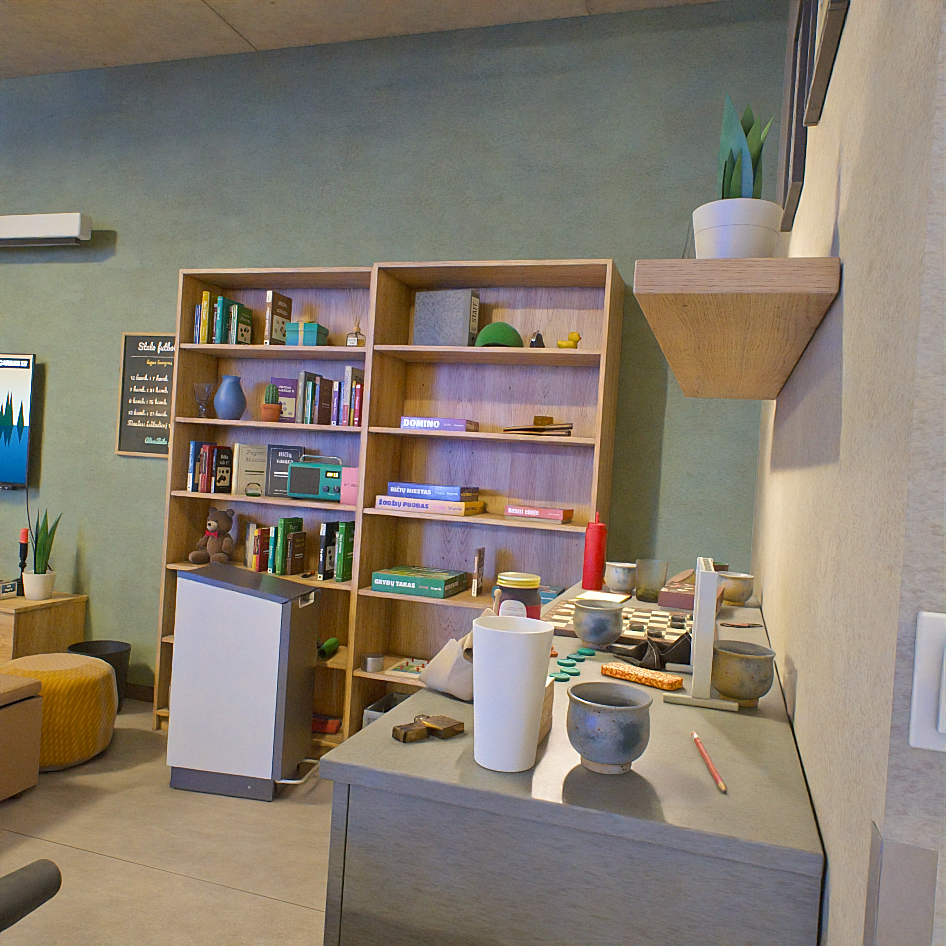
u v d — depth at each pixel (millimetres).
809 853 684
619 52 3125
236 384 3409
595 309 3125
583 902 751
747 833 711
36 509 3978
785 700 1190
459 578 3144
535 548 3190
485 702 819
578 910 753
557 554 3163
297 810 2726
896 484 516
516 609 1319
